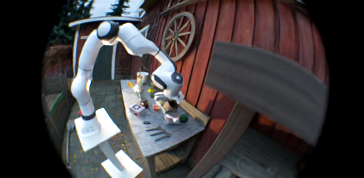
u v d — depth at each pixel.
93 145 0.258
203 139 0.822
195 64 0.895
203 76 0.808
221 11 0.609
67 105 0.701
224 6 0.558
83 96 0.249
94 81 2.463
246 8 0.422
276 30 0.310
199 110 0.842
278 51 0.339
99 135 0.349
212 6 0.645
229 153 0.282
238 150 0.295
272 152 0.232
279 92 0.064
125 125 1.419
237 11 0.501
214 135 0.728
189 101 0.954
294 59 0.247
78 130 0.252
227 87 0.118
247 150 0.288
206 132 0.796
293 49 0.232
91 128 0.323
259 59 0.082
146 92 1.191
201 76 0.825
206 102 0.795
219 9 0.616
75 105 1.038
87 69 0.288
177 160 0.874
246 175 0.161
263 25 0.368
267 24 0.341
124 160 0.773
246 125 0.177
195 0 0.712
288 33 0.230
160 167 0.726
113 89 2.478
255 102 0.089
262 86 0.082
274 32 0.318
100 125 0.414
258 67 0.084
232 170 0.206
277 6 0.210
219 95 0.717
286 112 0.054
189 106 0.919
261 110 0.082
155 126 0.673
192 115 0.892
